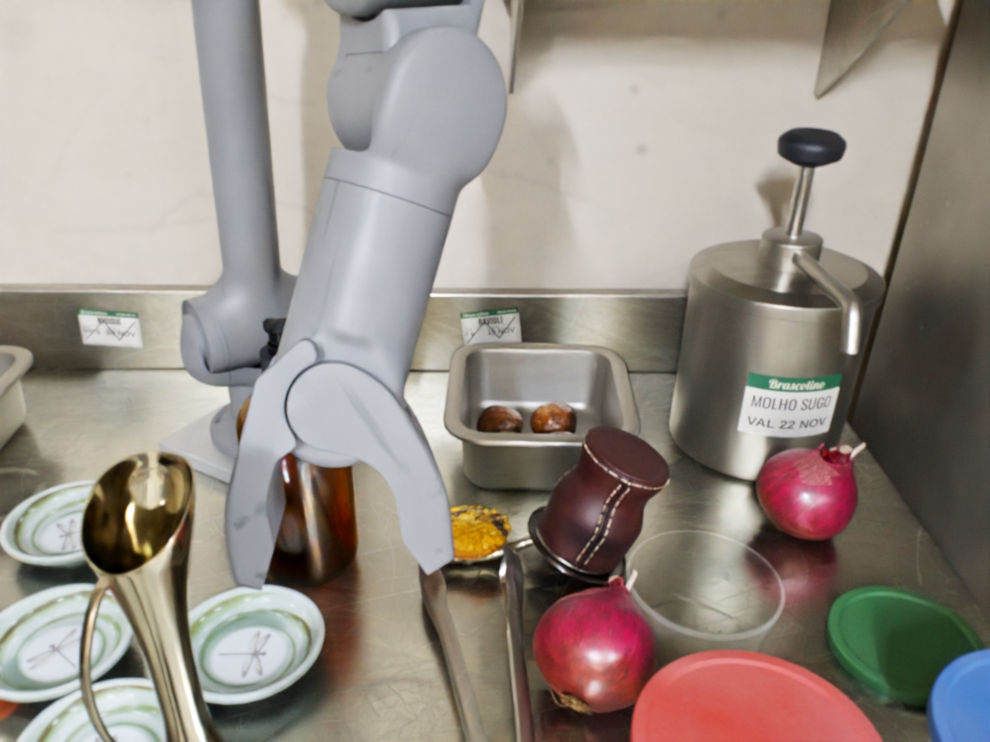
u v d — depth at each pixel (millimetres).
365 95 376
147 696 492
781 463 629
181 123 778
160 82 759
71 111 772
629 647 469
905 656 536
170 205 817
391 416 386
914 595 582
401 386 399
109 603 557
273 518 408
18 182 805
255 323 663
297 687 520
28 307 843
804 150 617
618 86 762
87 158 794
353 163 378
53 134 782
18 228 828
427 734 491
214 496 689
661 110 773
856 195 814
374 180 375
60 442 757
